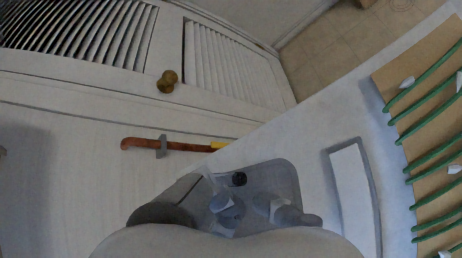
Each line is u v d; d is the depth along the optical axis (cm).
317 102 15.6
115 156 36.2
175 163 45.2
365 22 72.2
